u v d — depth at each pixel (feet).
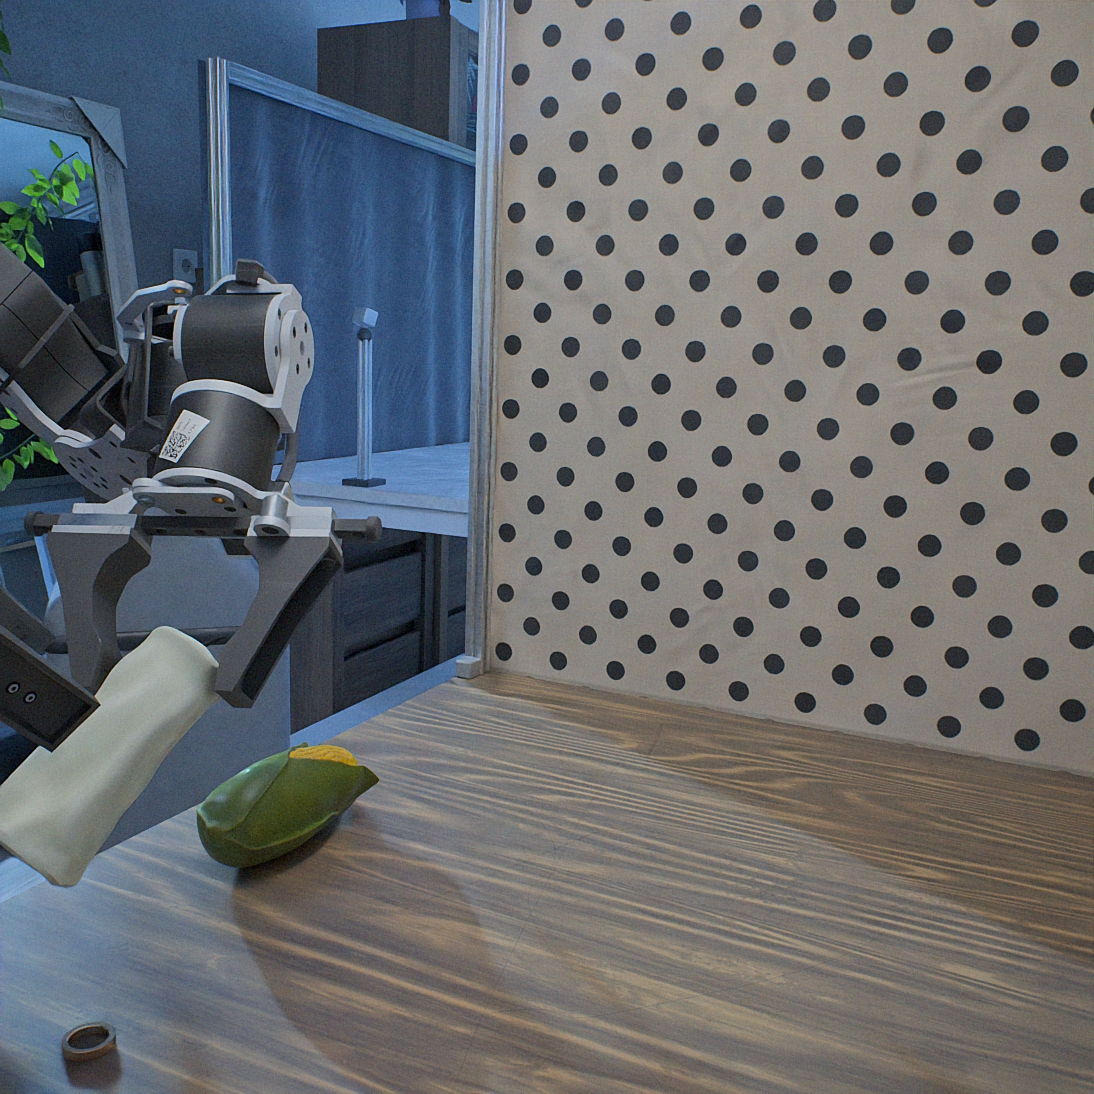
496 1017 1.785
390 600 9.903
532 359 3.454
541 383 3.454
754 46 3.017
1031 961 2.012
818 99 2.966
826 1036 1.767
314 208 7.748
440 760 2.881
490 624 3.665
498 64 3.296
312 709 9.283
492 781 2.755
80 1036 1.693
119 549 1.714
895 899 2.226
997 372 2.878
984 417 2.908
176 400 1.789
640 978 1.911
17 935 1.975
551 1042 1.726
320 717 9.260
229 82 6.755
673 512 3.329
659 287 3.239
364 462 6.646
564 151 3.302
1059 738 2.951
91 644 1.641
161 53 9.135
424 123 9.836
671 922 2.103
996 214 2.821
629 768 2.874
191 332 1.833
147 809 5.767
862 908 2.184
